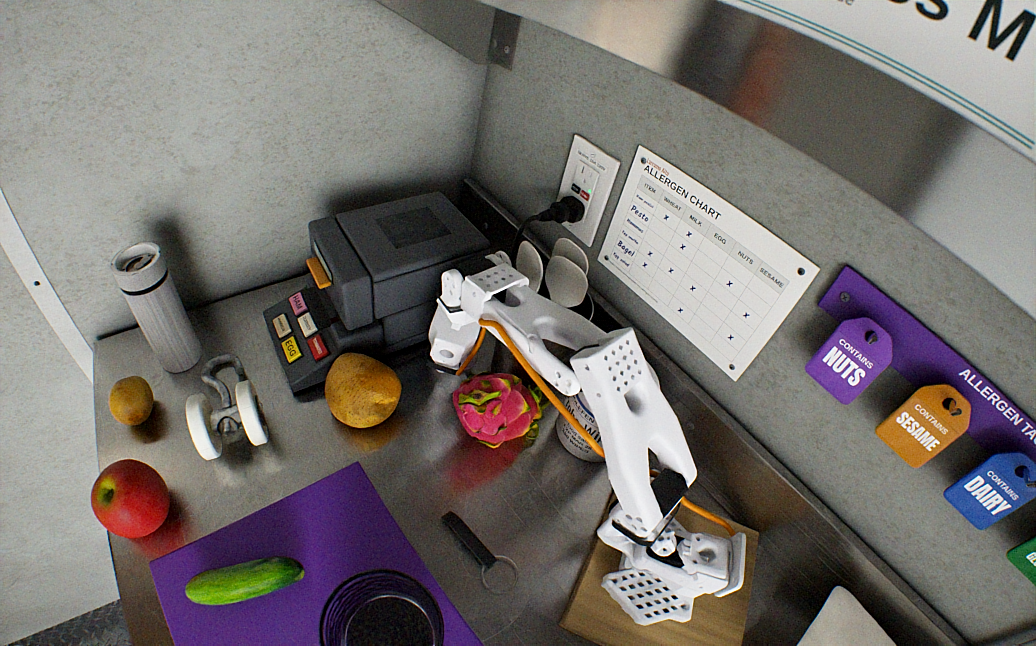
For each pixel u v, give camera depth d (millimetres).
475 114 616
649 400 303
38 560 468
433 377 504
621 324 498
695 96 366
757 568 394
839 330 305
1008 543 228
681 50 128
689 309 438
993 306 225
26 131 253
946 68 109
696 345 443
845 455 340
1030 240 70
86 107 285
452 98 573
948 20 103
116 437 332
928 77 114
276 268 550
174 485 323
